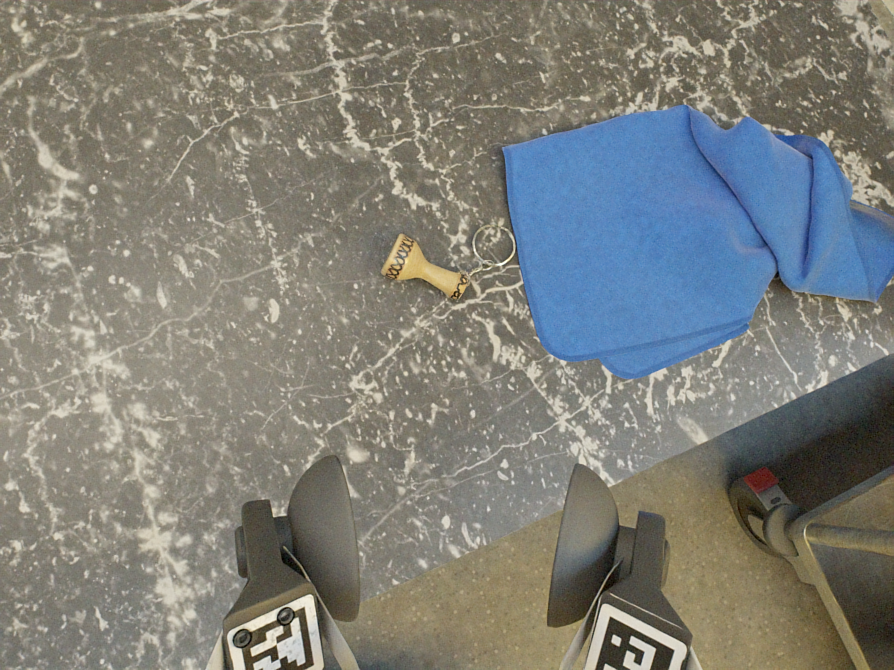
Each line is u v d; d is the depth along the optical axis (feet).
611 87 1.478
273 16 1.420
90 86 1.354
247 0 1.419
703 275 1.396
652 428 1.367
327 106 1.401
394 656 3.424
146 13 1.391
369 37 1.436
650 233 1.407
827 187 1.353
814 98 1.529
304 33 1.421
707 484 3.738
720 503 3.729
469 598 3.508
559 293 1.384
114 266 1.303
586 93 1.469
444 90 1.435
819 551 3.018
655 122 1.453
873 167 1.517
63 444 1.243
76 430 1.249
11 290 1.276
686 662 0.467
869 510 3.074
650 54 1.501
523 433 1.337
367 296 1.347
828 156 1.359
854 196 1.500
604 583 0.538
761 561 3.702
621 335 1.382
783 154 1.375
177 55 1.384
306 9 1.430
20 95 1.336
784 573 3.705
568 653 0.474
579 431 1.350
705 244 1.378
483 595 3.518
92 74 1.359
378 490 1.290
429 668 3.433
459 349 1.350
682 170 1.455
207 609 1.225
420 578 3.497
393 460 1.302
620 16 1.508
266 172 1.365
